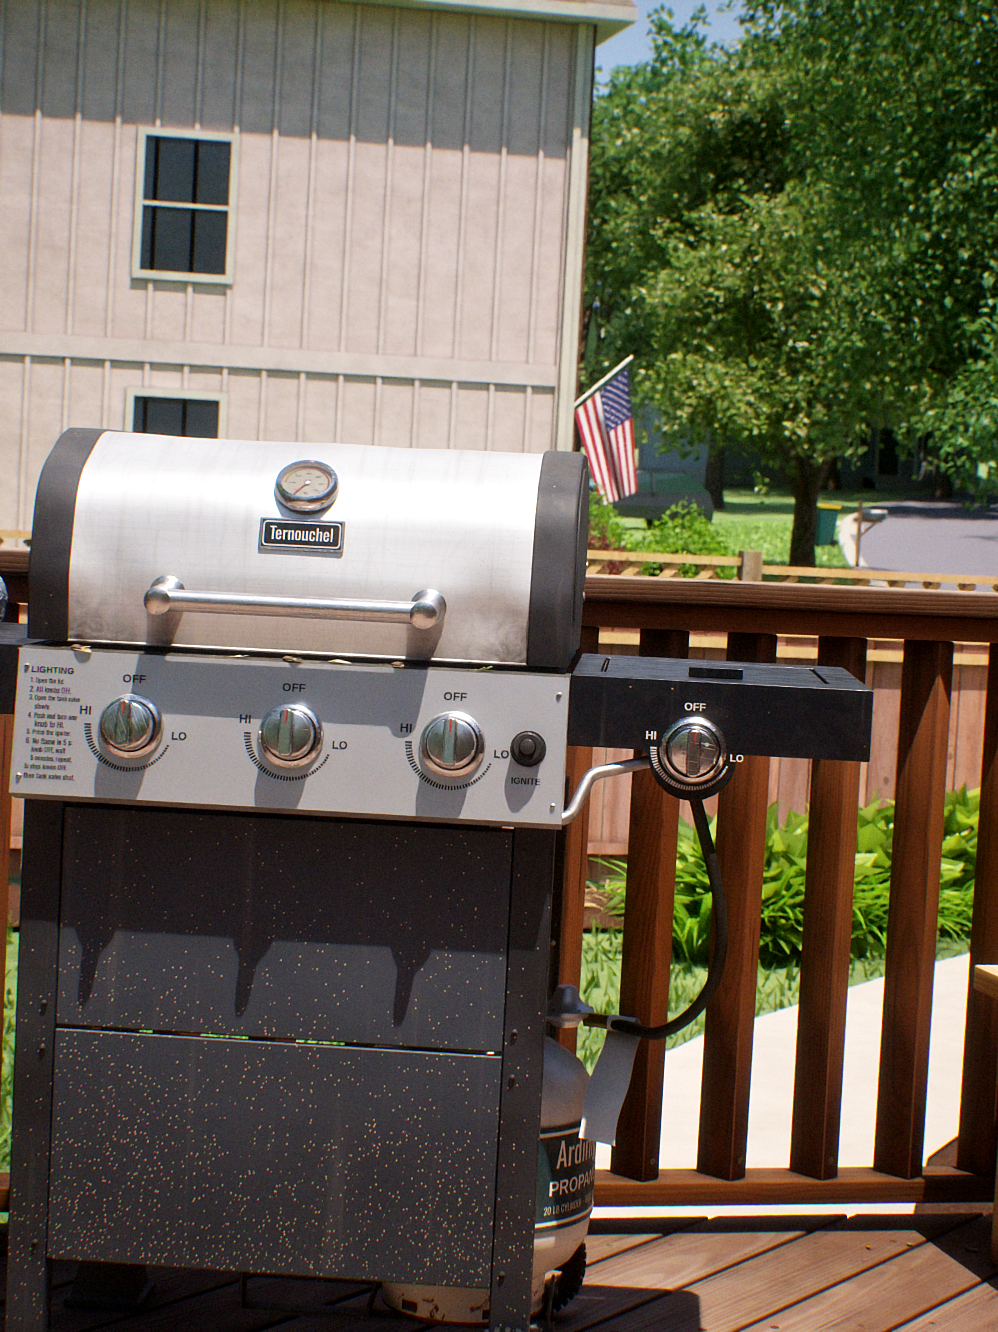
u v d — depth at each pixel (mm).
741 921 4030
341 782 2960
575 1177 3194
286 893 3009
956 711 11972
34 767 2979
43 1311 3053
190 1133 3028
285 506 3009
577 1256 3557
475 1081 3006
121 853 3018
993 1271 3915
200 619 3003
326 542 2992
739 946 4033
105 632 3013
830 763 4066
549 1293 3292
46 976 3029
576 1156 3192
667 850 3996
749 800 4019
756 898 4038
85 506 3017
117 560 3007
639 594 3922
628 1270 3830
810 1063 4097
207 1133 3027
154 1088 3028
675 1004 9038
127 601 3006
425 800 2954
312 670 2975
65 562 3002
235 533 3003
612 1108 3117
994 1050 4139
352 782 2960
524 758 2930
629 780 11645
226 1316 3517
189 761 2971
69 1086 3034
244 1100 3022
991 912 4145
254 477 3038
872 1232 4106
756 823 4024
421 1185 3016
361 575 2988
